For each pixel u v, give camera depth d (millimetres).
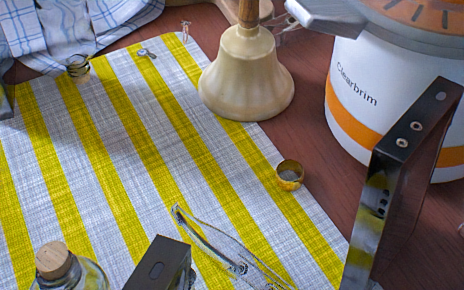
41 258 265
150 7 576
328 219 395
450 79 343
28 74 507
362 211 302
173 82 498
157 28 558
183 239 383
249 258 373
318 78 505
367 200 295
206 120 464
